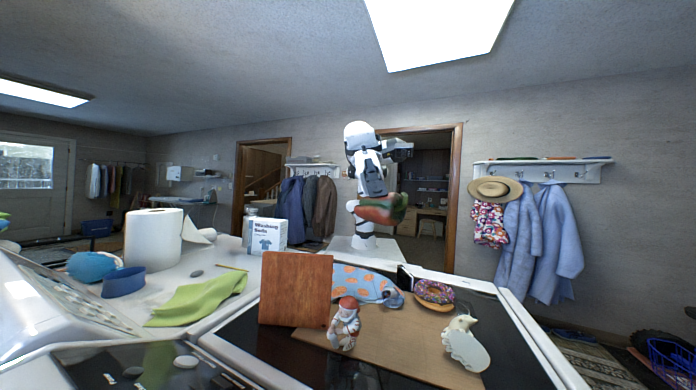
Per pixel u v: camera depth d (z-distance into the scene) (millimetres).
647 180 1166
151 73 1413
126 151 3492
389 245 1163
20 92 1741
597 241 1244
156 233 628
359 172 334
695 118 1099
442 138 3045
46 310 272
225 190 2745
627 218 1194
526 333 386
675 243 1117
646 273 1158
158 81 1528
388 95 1632
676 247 1115
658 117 1155
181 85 1582
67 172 2932
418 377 289
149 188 3634
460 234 1556
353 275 581
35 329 237
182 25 955
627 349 1146
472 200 1528
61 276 561
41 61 1308
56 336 241
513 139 1433
